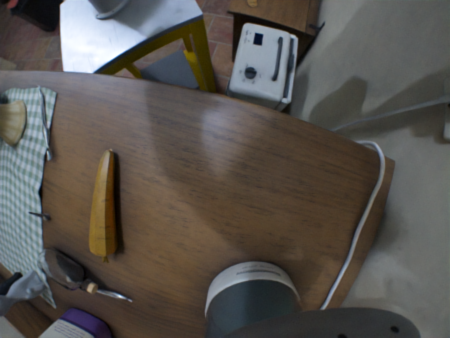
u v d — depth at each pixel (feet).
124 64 1.132
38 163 0.582
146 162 0.578
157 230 0.588
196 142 0.572
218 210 0.581
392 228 0.543
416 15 0.426
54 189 0.593
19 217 0.602
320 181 0.570
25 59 3.430
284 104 1.906
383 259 0.533
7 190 0.599
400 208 0.531
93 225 0.497
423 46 0.430
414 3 0.414
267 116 0.563
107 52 1.000
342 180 0.568
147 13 0.981
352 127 1.017
